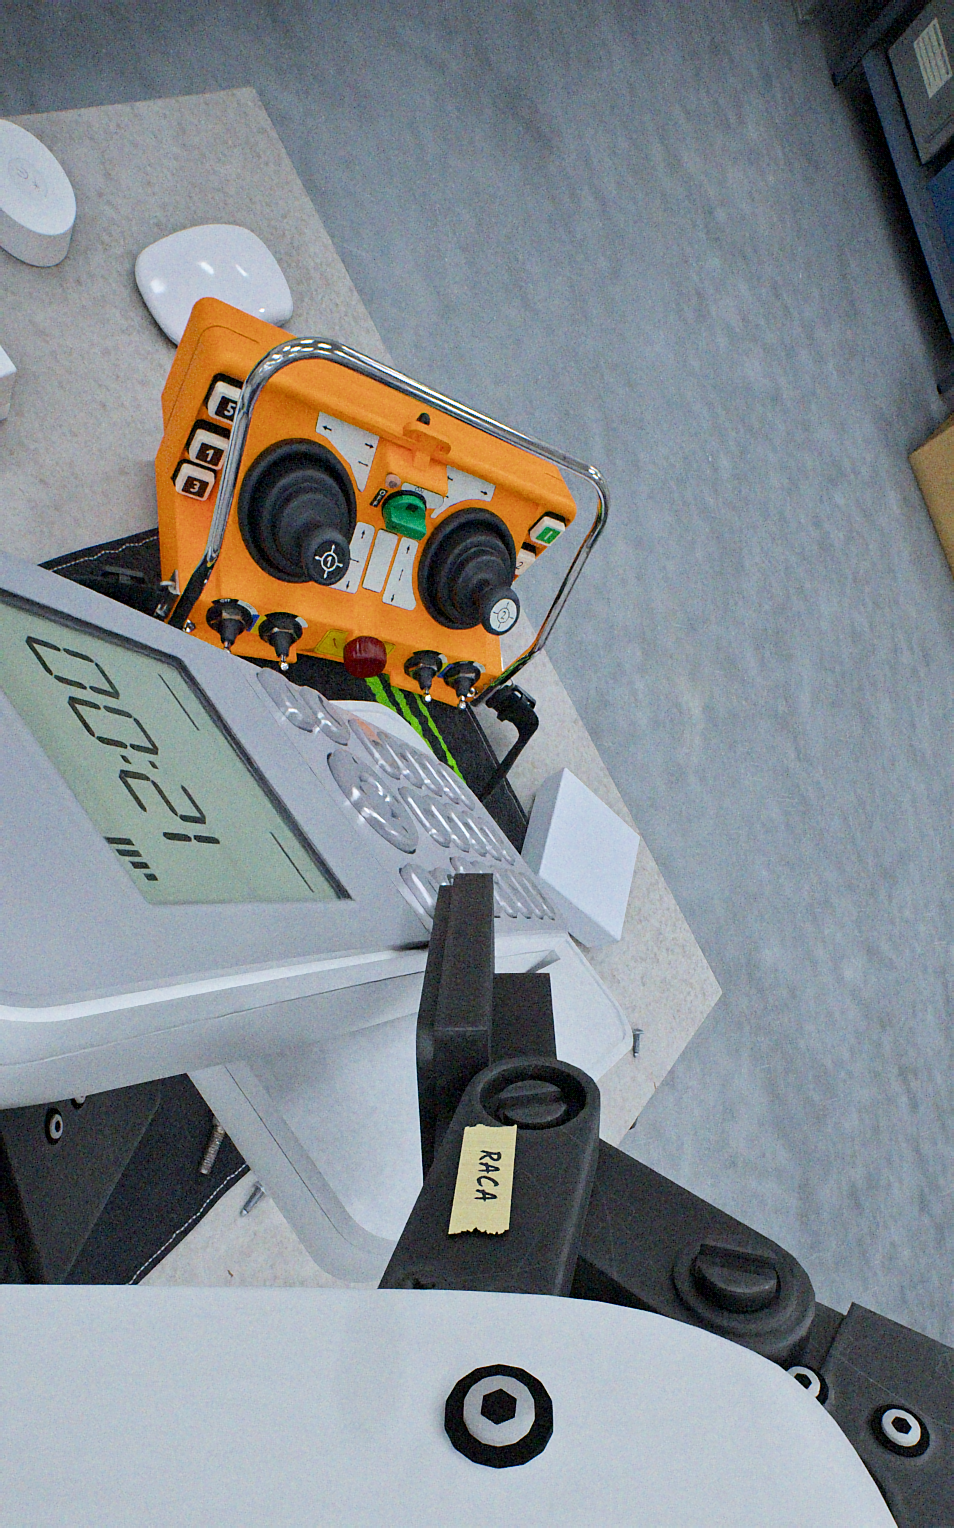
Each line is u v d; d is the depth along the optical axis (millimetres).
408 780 162
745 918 2292
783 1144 2284
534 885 196
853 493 2895
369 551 549
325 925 93
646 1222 73
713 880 2230
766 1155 2237
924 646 3080
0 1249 92
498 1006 103
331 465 498
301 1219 156
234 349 443
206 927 75
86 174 544
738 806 2327
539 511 582
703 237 2527
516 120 2099
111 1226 484
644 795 2109
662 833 2133
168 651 105
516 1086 80
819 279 2912
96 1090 73
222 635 526
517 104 2107
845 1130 2459
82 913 63
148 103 574
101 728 84
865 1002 2593
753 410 2588
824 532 2755
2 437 497
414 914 118
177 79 1571
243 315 464
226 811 95
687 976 798
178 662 109
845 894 2592
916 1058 2734
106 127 555
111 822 76
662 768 2160
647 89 2434
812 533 2711
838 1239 2384
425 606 583
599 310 2211
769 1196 2226
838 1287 2361
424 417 508
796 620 2600
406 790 151
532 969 219
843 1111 2463
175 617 517
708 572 2365
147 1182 498
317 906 95
